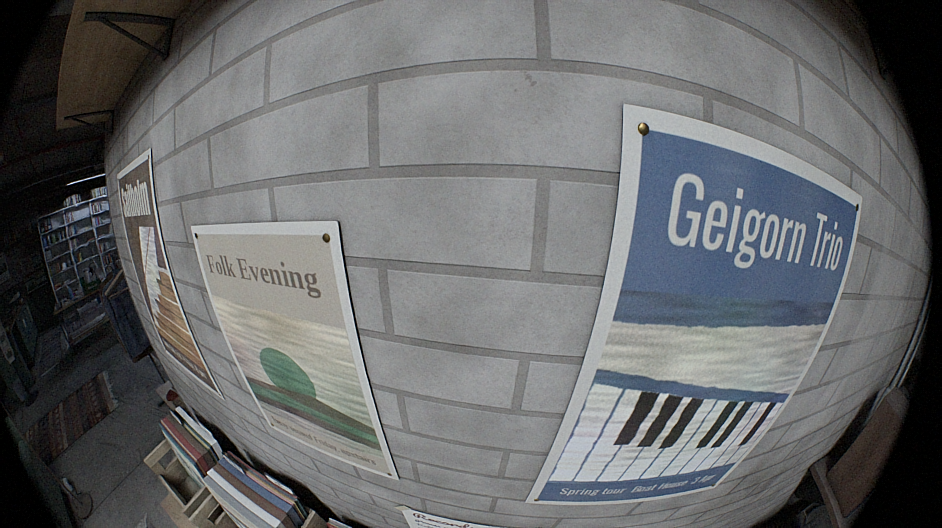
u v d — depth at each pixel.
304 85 0.187
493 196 0.185
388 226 0.212
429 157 0.186
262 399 0.384
